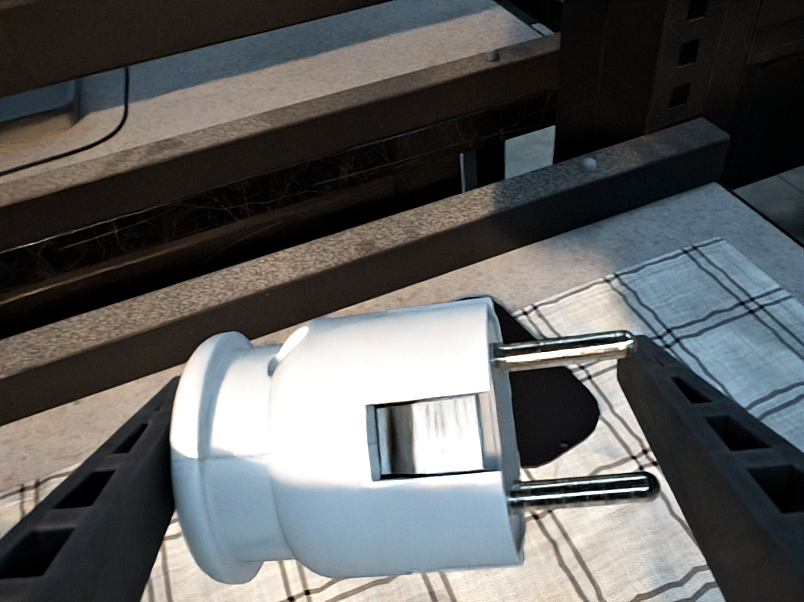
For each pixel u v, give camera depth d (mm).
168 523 84
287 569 249
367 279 338
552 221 362
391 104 447
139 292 529
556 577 238
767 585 59
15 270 423
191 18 365
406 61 548
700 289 333
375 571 83
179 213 442
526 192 352
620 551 243
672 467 80
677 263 348
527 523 254
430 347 80
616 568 239
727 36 455
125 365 314
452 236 341
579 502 86
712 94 486
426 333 82
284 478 78
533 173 364
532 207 349
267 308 325
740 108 634
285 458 78
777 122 691
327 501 77
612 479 85
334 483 76
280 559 89
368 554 80
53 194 399
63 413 314
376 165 476
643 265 349
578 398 290
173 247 516
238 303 316
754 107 663
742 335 309
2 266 418
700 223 370
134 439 85
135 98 545
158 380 324
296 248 336
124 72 584
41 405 311
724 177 685
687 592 230
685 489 77
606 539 246
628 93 385
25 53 346
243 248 540
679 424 77
